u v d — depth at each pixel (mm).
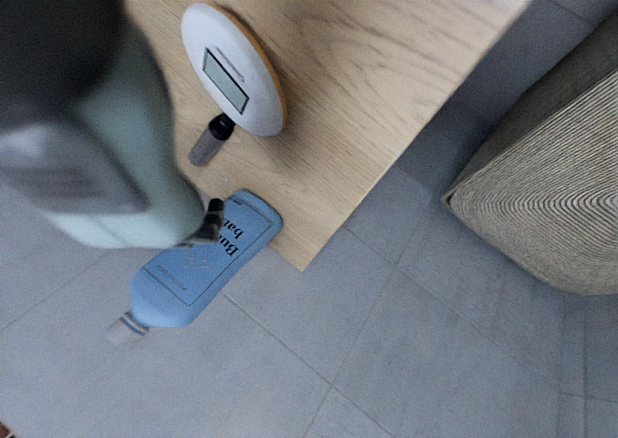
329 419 345
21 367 288
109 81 53
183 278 251
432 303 471
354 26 124
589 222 393
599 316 483
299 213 290
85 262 351
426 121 136
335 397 358
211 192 419
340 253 466
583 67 410
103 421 286
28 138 51
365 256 478
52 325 312
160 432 294
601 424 383
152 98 63
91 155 59
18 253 336
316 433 334
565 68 522
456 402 400
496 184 438
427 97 127
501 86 764
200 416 310
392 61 125
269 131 187
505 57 715
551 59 666
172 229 97
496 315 497
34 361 293
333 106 163
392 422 363
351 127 166
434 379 408
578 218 398
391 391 382
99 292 340
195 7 152
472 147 748
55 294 326
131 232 93
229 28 148
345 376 374
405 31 114
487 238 526
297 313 397
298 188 255
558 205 402
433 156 677
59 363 298
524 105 575
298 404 343
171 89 267
